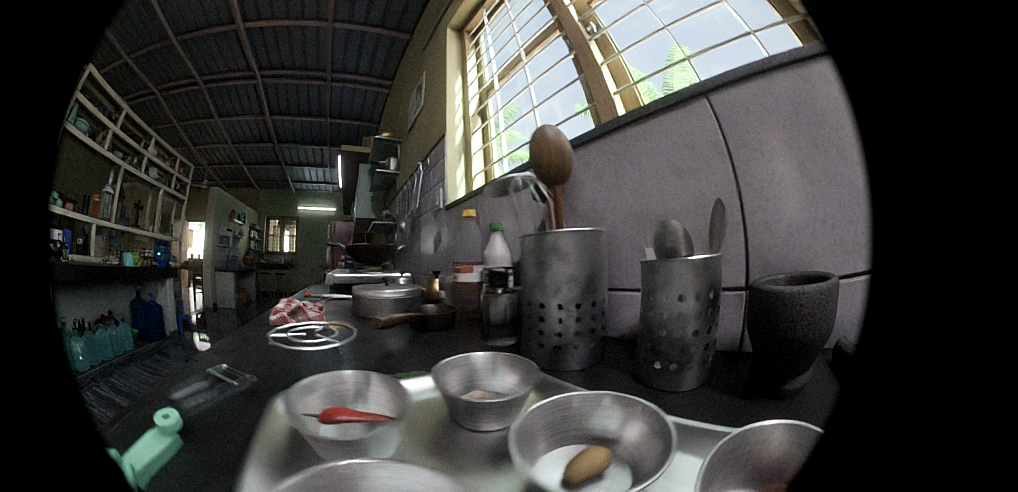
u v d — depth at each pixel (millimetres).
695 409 86
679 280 141
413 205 1114
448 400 142
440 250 947
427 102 1248
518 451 80
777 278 76
